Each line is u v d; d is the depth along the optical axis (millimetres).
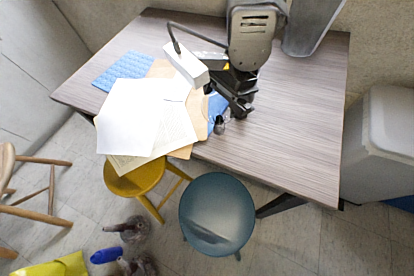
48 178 1265
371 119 627
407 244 892
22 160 990
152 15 839
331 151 416
